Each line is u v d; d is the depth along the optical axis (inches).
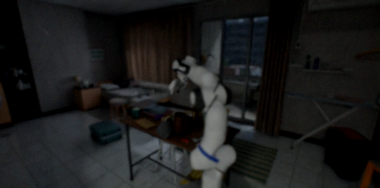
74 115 153.89
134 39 185.74
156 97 163.38
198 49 149.13
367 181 52.15
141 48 182.17
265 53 110.38
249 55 127.18
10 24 127.06
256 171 84.37
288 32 100.57
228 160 36.02
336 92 99.38
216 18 133.98
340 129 85.43
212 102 33.27
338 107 100.21
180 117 56.40
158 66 172.29
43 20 141.25
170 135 58.45
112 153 98.32
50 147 103.77
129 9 165.02
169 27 154.92
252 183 77.03
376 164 48.89
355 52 91.44
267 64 110.33
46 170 84.16
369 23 86.39
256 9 115.29
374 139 93.87
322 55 99.76
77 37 162.43
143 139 113.87
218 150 36.24
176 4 145.33
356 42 90.46
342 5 87.39
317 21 98.04
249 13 118.57
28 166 86.91
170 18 153.74
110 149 102.22
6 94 133.48
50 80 151.26
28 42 136.22
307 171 84.98
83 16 163.61
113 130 109.35
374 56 87.65
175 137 57.15
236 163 90.27
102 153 98.24
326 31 96.62
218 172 36.56
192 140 55.35
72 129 127.15
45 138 114.11
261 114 119.29
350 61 93.28
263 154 98.22
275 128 115.99
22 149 101.48
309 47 102.58
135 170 84.68
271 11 104.36
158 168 86.24
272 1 102.95
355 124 97.28
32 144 106.85
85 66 171.94
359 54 88.52
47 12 142.45
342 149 79.61
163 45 163.38
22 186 74.29
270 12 104.06
